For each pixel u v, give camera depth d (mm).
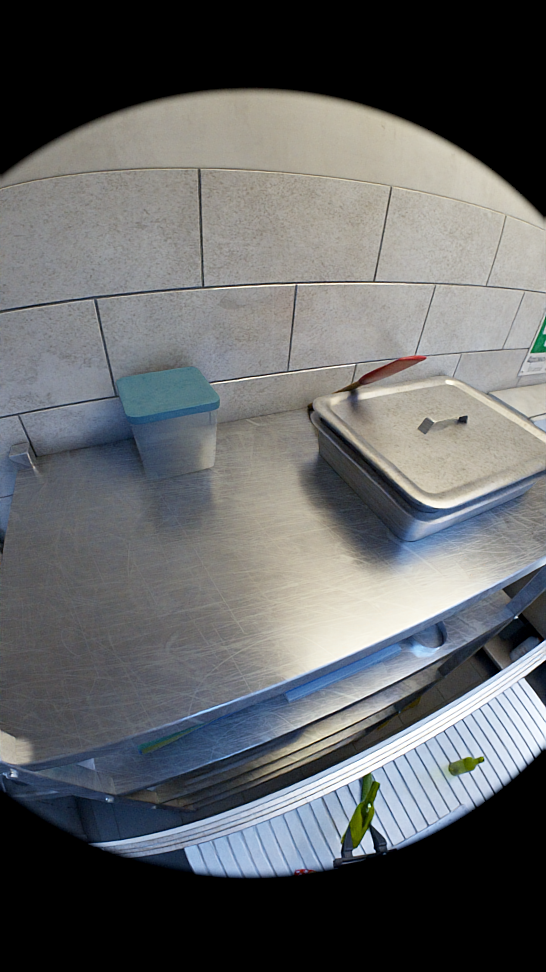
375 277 557
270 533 439
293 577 391
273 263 488
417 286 595
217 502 478
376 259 536
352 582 388
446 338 701
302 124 376
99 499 476
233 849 829
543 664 1691
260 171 402
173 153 360
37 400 492
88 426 549
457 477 403
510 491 415
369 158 429
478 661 1920
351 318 594
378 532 445
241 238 451
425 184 477
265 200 428
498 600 716
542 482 532
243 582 385
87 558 402
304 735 832
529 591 645
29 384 473
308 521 456
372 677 600
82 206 362
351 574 396
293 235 471
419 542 434
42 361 460
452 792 931
